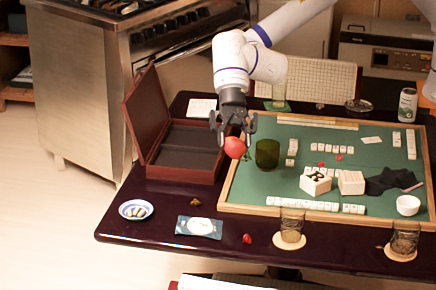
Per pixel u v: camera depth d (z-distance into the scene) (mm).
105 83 3012
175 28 3090
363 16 3961
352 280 2838
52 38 3121
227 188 2290
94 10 2959
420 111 3853
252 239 2098
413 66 3744
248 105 2839
